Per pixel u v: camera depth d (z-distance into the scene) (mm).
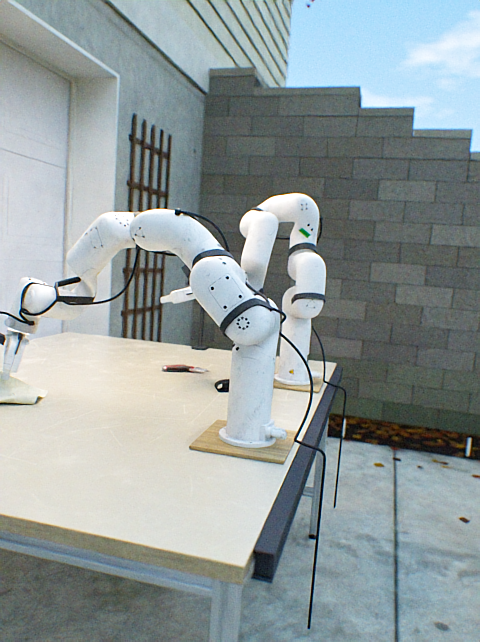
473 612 1847
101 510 822
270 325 1055
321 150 4019
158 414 1329
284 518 845
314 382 1774
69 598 1767
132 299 3390
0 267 2602
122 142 3070
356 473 3011
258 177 4176
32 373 1654
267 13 5670
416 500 2714
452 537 2360
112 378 1664
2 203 2568
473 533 2411
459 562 2160
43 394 1424
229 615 723
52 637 1586
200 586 732
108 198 2999
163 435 1180
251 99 4131
